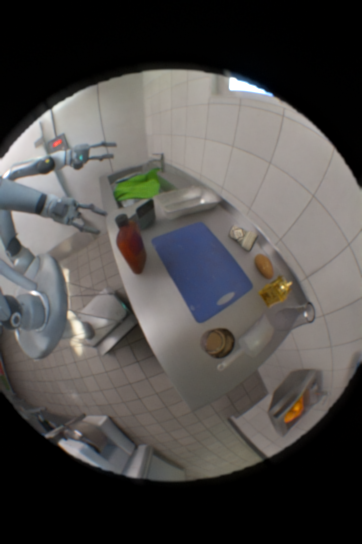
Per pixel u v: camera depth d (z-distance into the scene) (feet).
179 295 1.305
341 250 0.418
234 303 1.260
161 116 1.388
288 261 1.271
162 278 1.387
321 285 0.807
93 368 3.091
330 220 0.455
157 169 2.807
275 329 1.097
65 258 5.073
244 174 1.231
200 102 0.562
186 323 1.182
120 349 3.503
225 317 1.198
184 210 1.699
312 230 0.752
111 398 2.617
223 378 0.917
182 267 1.404
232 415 2.225
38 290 1.089
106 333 3.084
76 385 2.615
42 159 0.332
